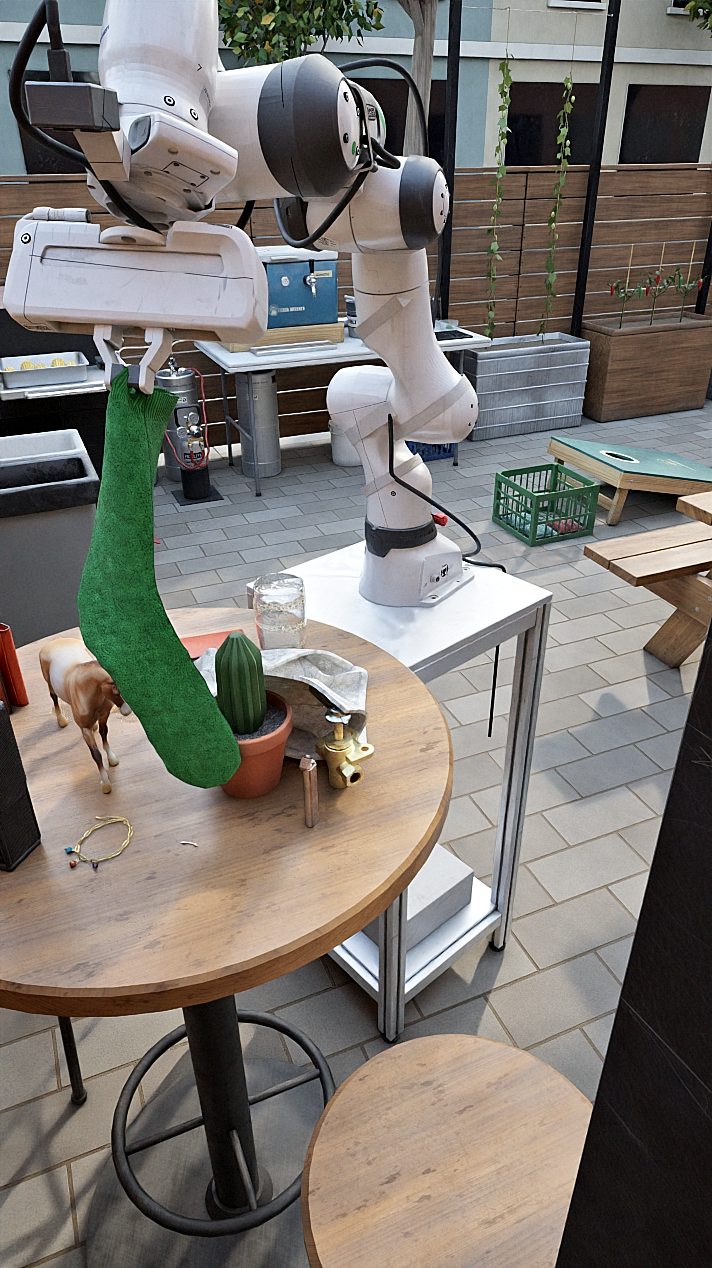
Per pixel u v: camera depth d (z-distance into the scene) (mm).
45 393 3001
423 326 1207
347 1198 797
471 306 5367
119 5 594
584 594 3508
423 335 1213
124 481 652
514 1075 902
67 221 638
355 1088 891
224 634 1105
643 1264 235
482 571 1555
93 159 560
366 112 719
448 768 903
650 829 2293
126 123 581
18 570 2642
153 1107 1617
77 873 775
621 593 3513
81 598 725
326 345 4328
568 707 2798
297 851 797
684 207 5643
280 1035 1768
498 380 5223
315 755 909
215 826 828
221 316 609
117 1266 1381
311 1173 817
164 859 790
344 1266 749
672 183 5522
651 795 2413
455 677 2964
